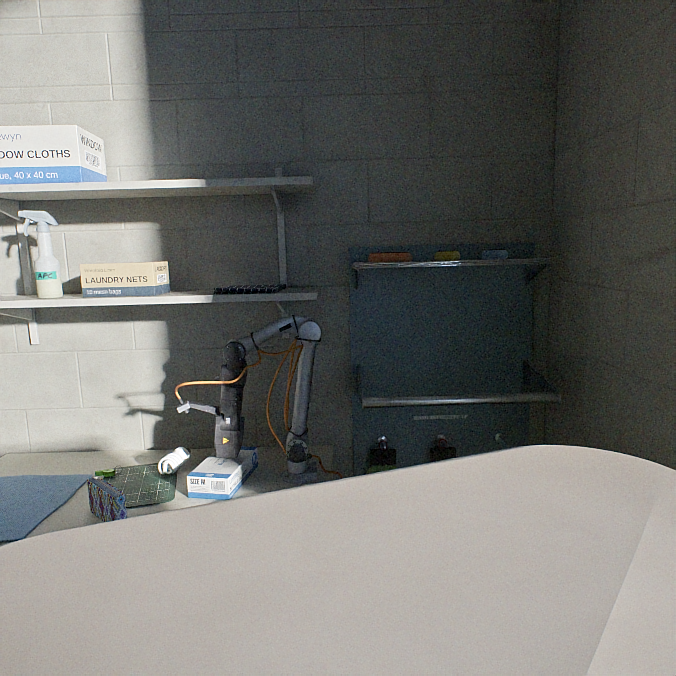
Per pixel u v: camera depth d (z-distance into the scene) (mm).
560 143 1669
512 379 1816
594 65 1440
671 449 1149
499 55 1666
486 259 1636
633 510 472
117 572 400
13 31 1652
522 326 1787
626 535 432
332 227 1751
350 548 424
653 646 312
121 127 1699
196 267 1771
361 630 332
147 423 1858
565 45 1615
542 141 1709
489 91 1684
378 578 384
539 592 364
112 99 1686
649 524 448
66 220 1745
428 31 1654
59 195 1603
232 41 1658
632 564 393
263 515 481
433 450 1811
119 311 1795
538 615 341
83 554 426
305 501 506
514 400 1518
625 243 1310
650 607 346
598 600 354
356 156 1714
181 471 1671
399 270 1756
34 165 1496
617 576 379
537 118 1697
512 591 366
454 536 438
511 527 449
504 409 1834
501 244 1743
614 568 389
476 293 1768
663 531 436
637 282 1262
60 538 451
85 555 425
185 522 473
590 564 394
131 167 1719
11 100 1684
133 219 1745
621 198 1323
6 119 1693
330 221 1748
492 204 1740
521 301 1773
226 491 1461
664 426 1173
